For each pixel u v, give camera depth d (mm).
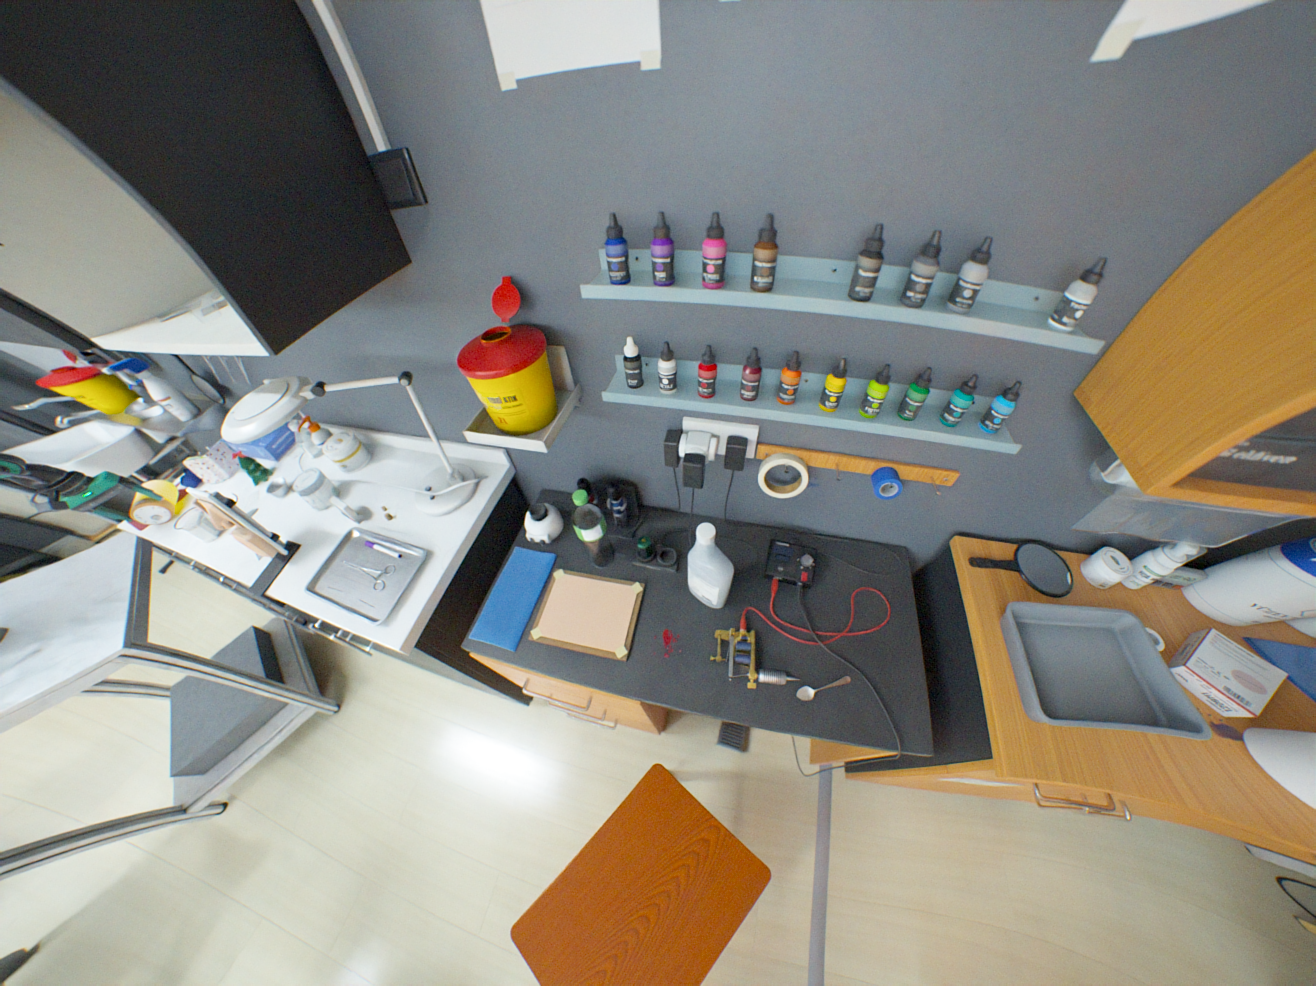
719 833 725
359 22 357
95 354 1060
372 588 767
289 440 1090
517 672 809
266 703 1172
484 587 968
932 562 881
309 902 971
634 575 881
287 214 394
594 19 331
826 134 373
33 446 1326
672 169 436
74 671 703
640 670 744
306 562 816
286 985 872
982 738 583
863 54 312
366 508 919
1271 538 600
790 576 830
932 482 684
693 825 737
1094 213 349
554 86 386
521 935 610
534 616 825
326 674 1468
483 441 668
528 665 756
